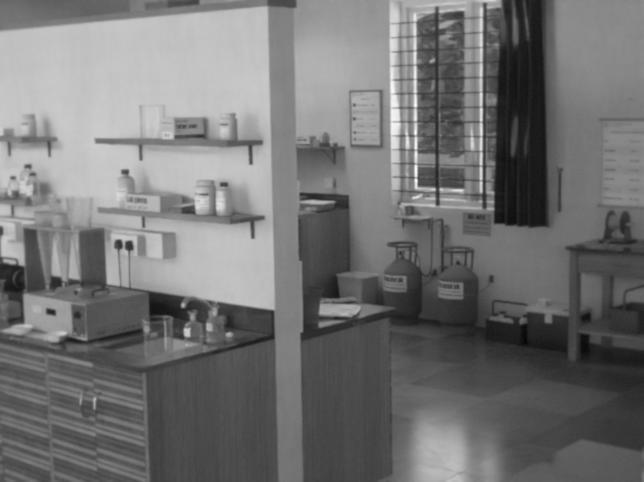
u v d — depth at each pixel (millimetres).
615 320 7393
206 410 4124
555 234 8157
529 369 7318
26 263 5046
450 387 6903
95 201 5060
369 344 4865
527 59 8058
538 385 6913
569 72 7935
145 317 4489
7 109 5445
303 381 4540
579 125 7930
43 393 4316
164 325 4590
